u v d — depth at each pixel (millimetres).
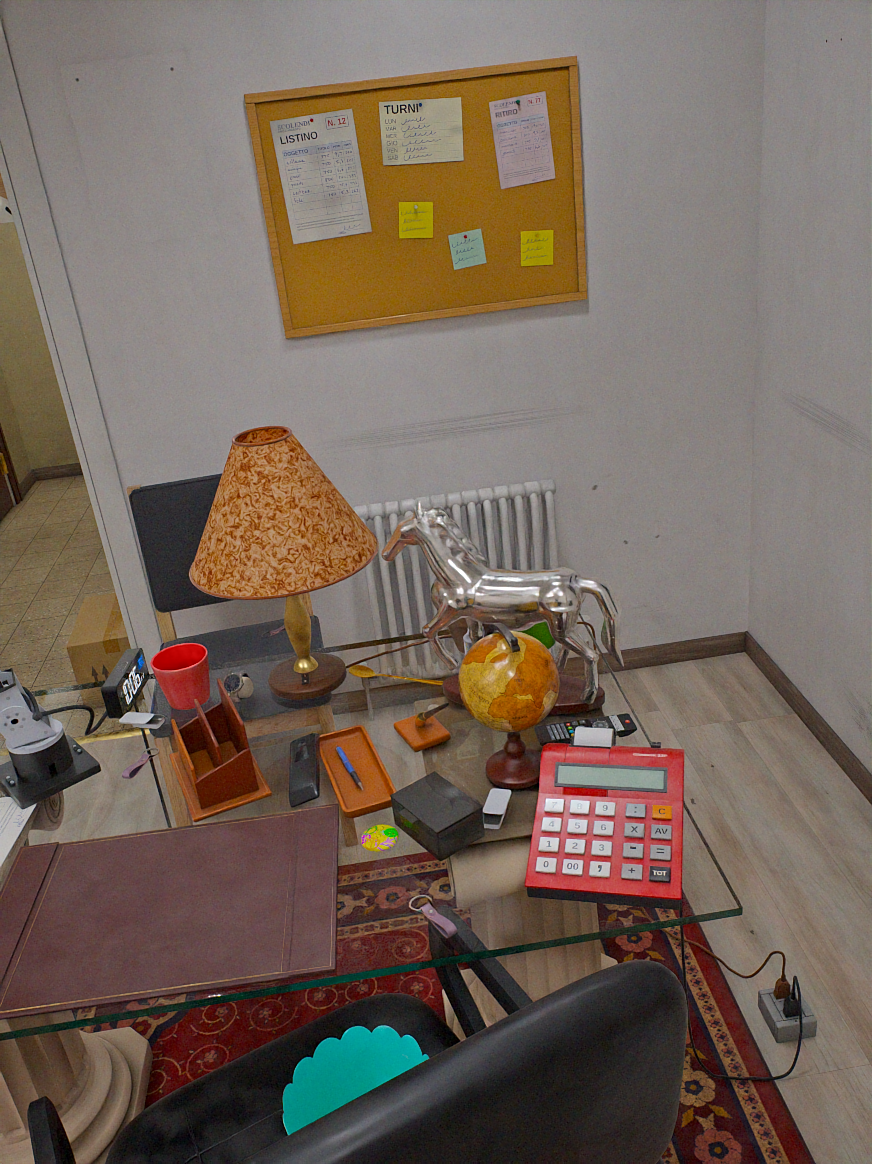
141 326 2677
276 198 2573
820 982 2087
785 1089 1876
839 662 2656
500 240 2680
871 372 2277
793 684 2979
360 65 2478
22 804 1644
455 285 2716
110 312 2653
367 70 2484
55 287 2596
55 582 4513
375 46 2464
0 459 5468
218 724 1735
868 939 2176
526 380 2860
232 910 1375
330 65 2470
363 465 2910
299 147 2528
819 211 2408
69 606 4254
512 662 1461
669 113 2606
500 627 1498
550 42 2505
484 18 2466
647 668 3293
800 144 2453
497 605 1676
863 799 2592
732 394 2949
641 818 1379
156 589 2722
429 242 2662
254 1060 1417
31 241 2544
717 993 2082
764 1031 1994
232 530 1693
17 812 1644
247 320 2702
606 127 2603
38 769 1678
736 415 2978
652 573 3169
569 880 1323
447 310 2736
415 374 2816
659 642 3279
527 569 2972
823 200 2381
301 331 2714
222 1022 2153
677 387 2921
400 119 2528
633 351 2861
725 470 3049
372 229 2631
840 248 2334
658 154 2645
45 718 1703
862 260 2245
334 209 2599
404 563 3055
